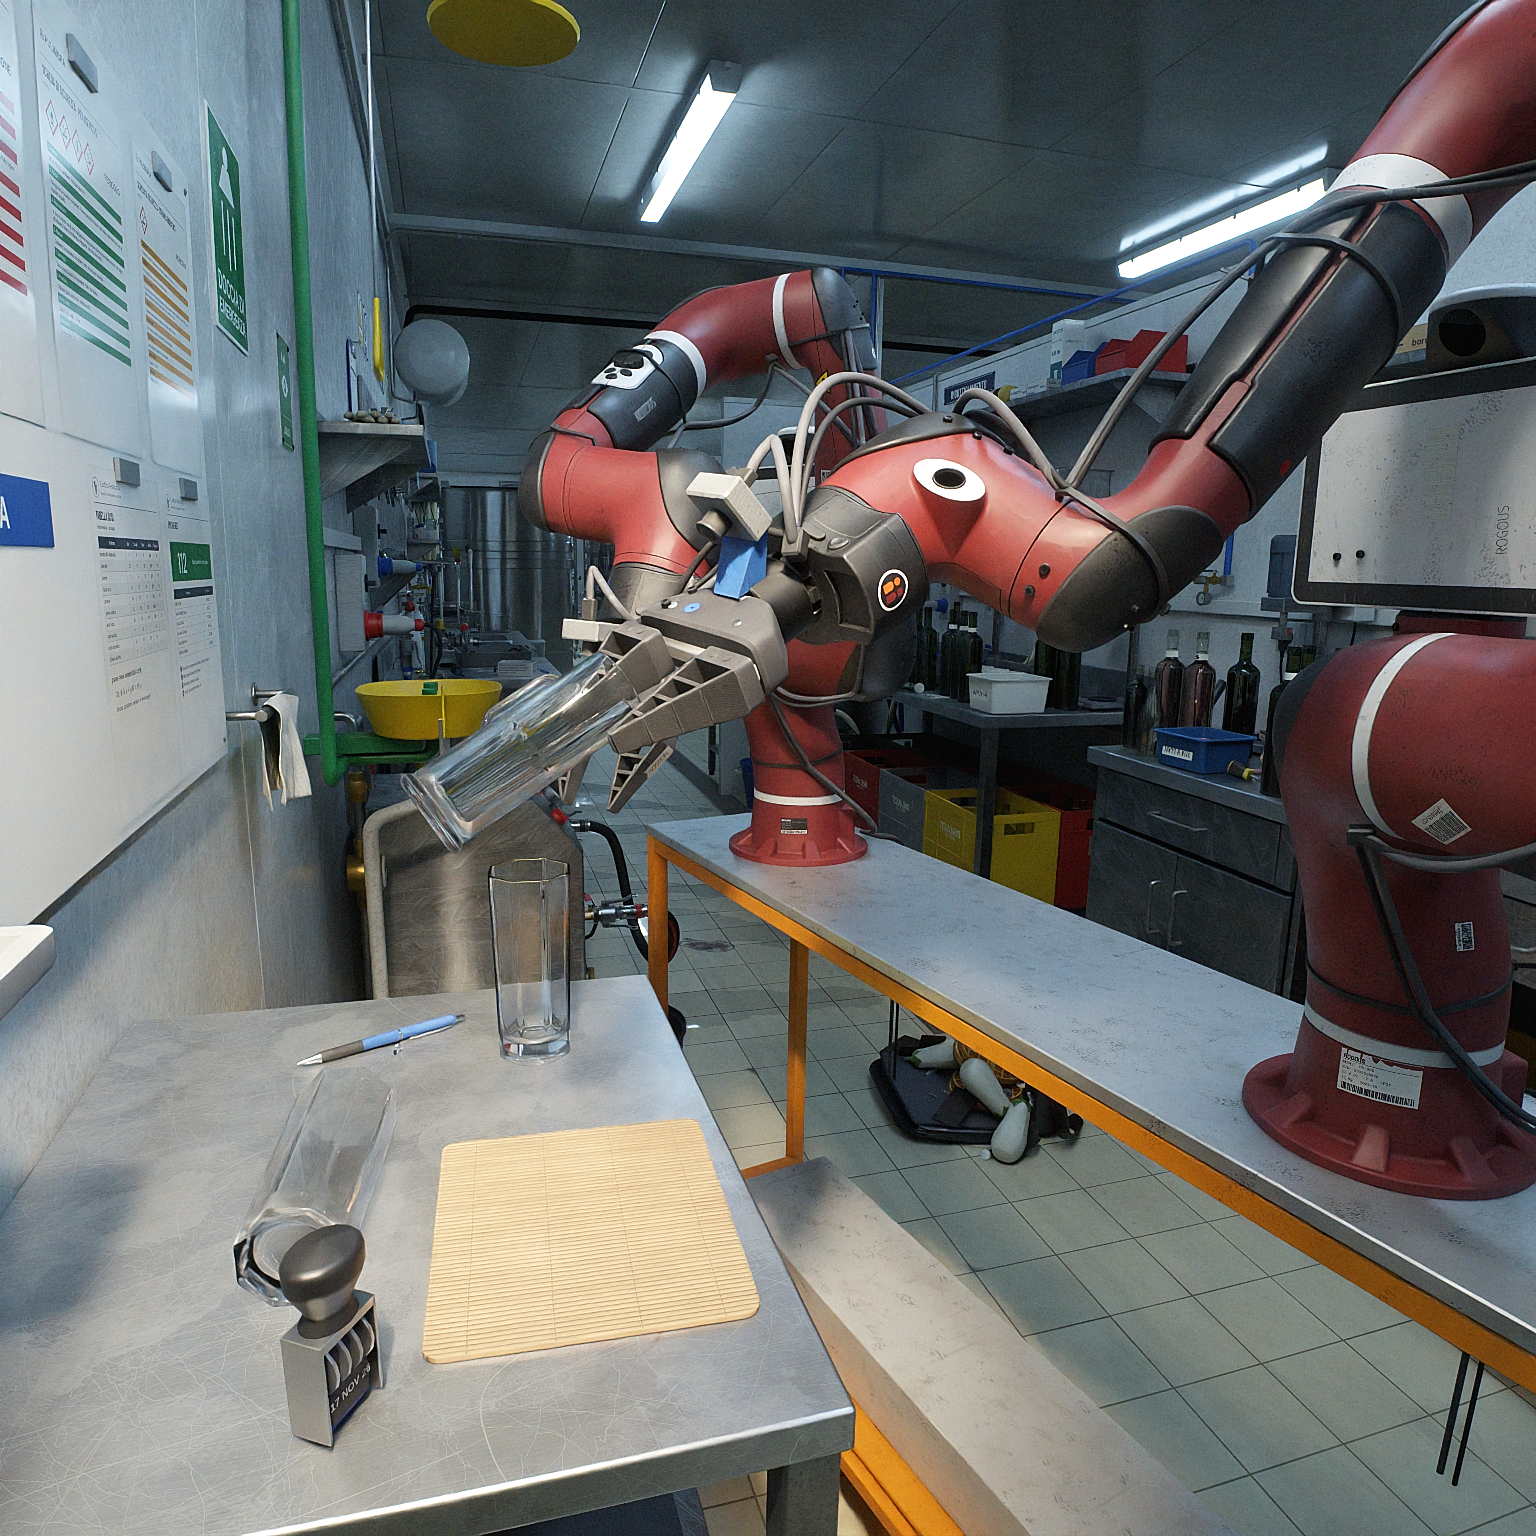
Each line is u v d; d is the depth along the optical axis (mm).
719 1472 466
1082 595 575
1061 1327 1795
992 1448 1162
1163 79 3428
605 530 914
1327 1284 1902
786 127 3907
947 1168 2286
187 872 1098
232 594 1383
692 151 3936
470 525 10788
